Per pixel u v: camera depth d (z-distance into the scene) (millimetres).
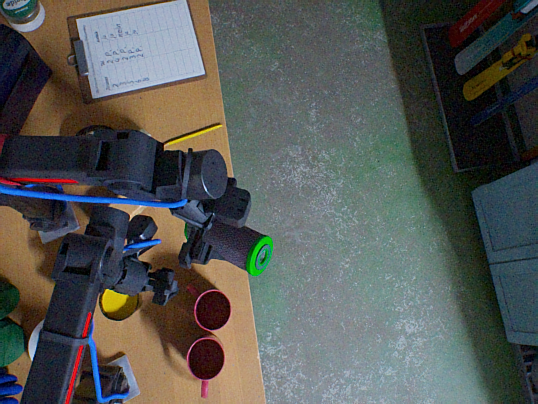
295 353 1750
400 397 1765
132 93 1091
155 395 959
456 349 1834
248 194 622
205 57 1139
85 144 544
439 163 2001
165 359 977
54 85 1074
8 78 929
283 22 2051
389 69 2069
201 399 969
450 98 2066
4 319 944
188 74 1119
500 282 1781
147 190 564
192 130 1094
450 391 1795
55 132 1050
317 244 1852
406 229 1915
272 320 1765
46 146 551
